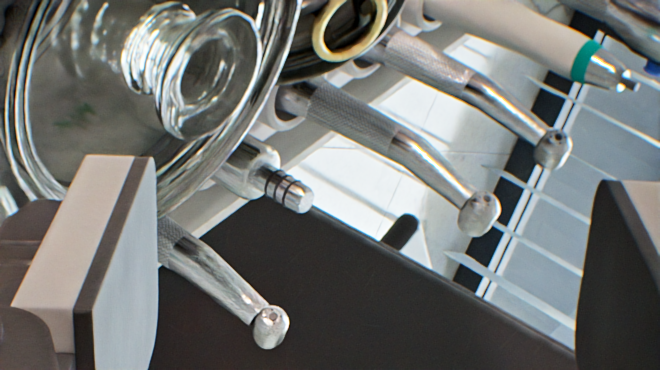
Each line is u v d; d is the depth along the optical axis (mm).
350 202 2516
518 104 447
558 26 469
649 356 105
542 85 2793
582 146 3393
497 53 2668
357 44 374
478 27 483
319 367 923
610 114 3435
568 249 3770
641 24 478
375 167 2518
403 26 515
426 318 914
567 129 3013
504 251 3113
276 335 389
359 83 542
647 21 476
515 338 883
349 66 475
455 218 2965
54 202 127
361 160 2457
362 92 538
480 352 887
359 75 484
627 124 3594
